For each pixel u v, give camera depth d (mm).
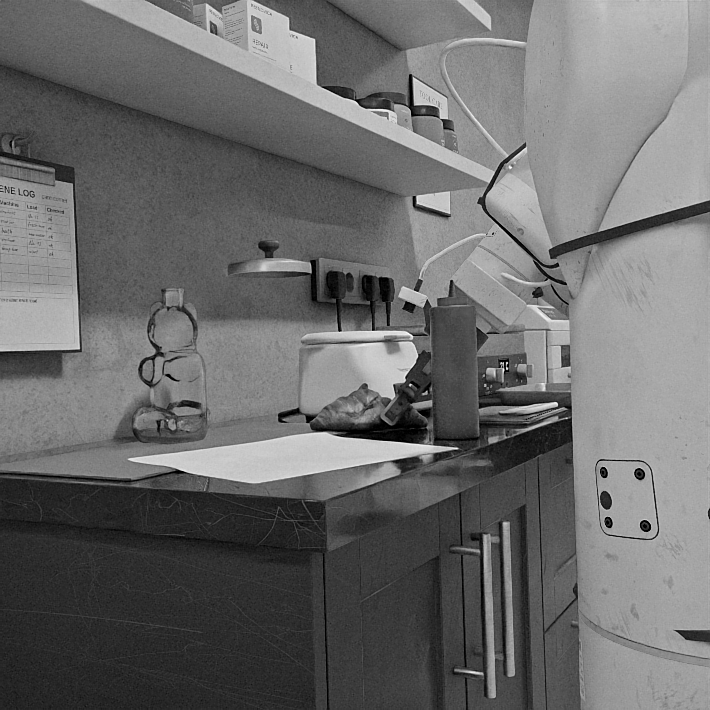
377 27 1823
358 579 713
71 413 1086
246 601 679
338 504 646
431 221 2112
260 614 673
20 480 792
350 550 702
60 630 785
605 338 356
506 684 1052
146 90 1113
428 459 832
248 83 1094
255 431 1132
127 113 1187
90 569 764
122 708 749
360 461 829
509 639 921
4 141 1003
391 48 1931
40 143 1054
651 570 342
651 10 322
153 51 969
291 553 657
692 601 332
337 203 1699
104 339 1139
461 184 1843
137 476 762
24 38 922
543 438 1125
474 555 874
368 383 1222
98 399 1127
